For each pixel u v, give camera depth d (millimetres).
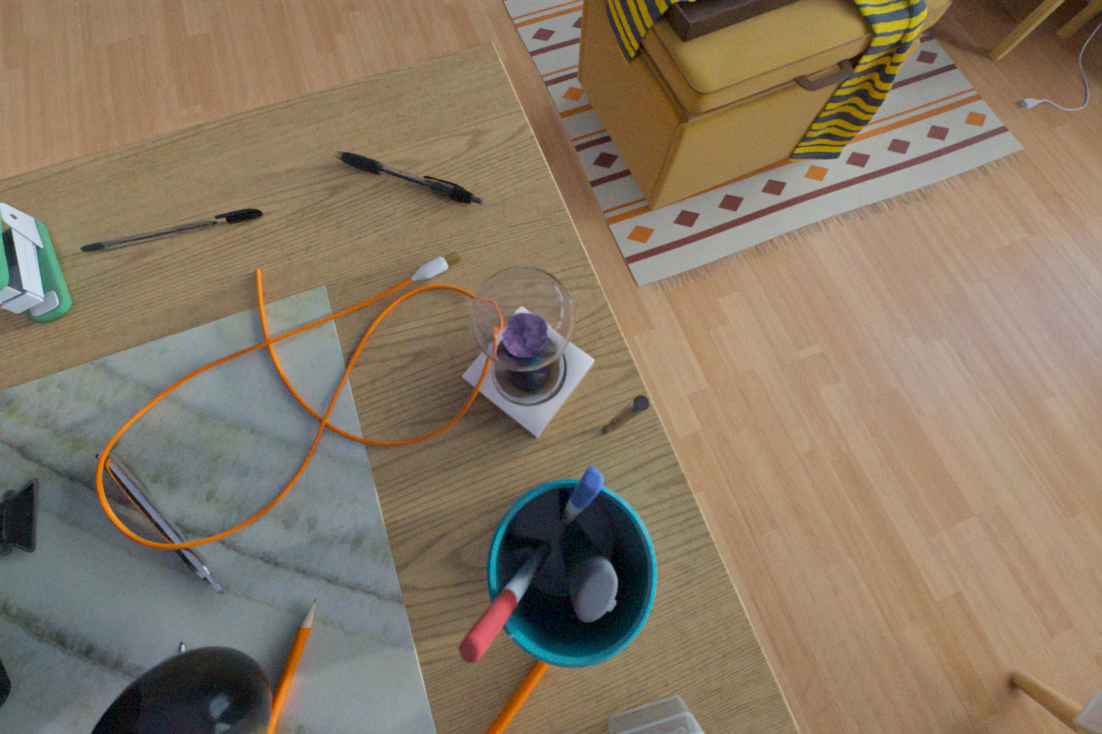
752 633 278
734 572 960
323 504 298
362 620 279
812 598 946
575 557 236
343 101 399
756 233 1196
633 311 1135
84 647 274
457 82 405
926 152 1273
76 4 1442
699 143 945
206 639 275
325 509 297
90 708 265
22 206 367
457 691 269
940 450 1035
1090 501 1003
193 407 317
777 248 1186
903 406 1065
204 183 374
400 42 1397
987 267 1173
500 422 316
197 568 279
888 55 931
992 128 1297
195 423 314
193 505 298
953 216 1217
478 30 1412
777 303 1142
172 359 327
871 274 1166
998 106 1327
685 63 819
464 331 336
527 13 1426
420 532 295
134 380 323
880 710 888
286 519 296
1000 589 951
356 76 1357
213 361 327
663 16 847
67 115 1312
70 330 336
